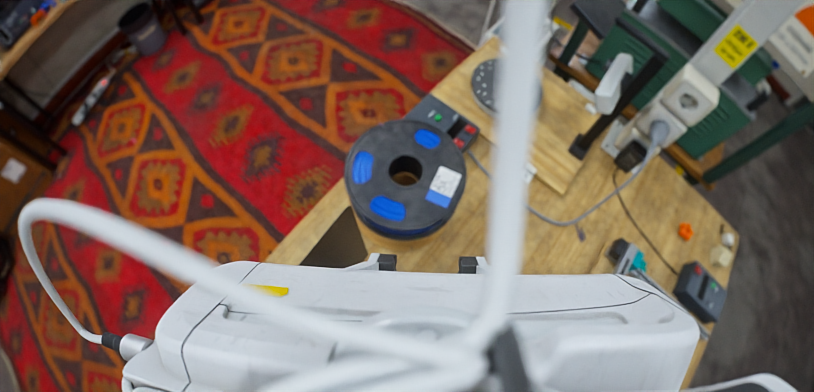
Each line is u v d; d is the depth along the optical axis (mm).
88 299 1190
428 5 1916
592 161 739
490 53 810
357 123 1585
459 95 756
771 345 1323
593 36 965
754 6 306
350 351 88
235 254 1341
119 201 1370
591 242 673
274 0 1876
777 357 1297
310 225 647
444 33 1828
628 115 885
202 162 1471
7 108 923
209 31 1768
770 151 1824
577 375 79
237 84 1628
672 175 748
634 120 637
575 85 1515
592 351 78
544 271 646
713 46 409
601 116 606
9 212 1132
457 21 1880
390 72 1700
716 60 421
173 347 83
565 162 718
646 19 651
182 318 95
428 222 527
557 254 659
